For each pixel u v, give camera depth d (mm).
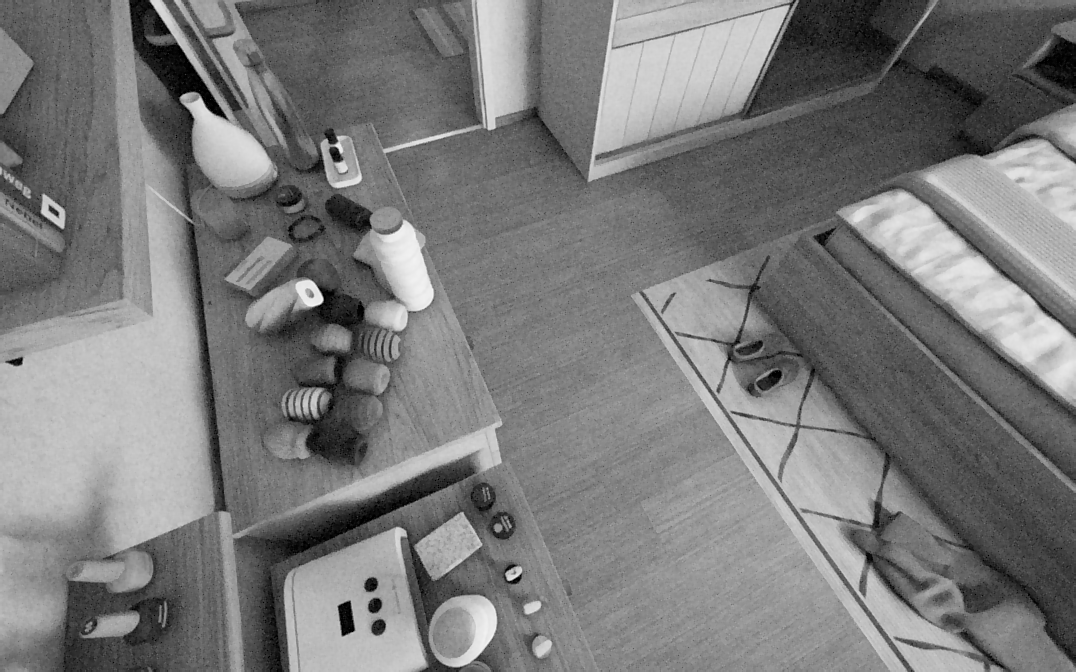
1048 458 1217
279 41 2889
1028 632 1308
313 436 707
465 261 2025
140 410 610
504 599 708
